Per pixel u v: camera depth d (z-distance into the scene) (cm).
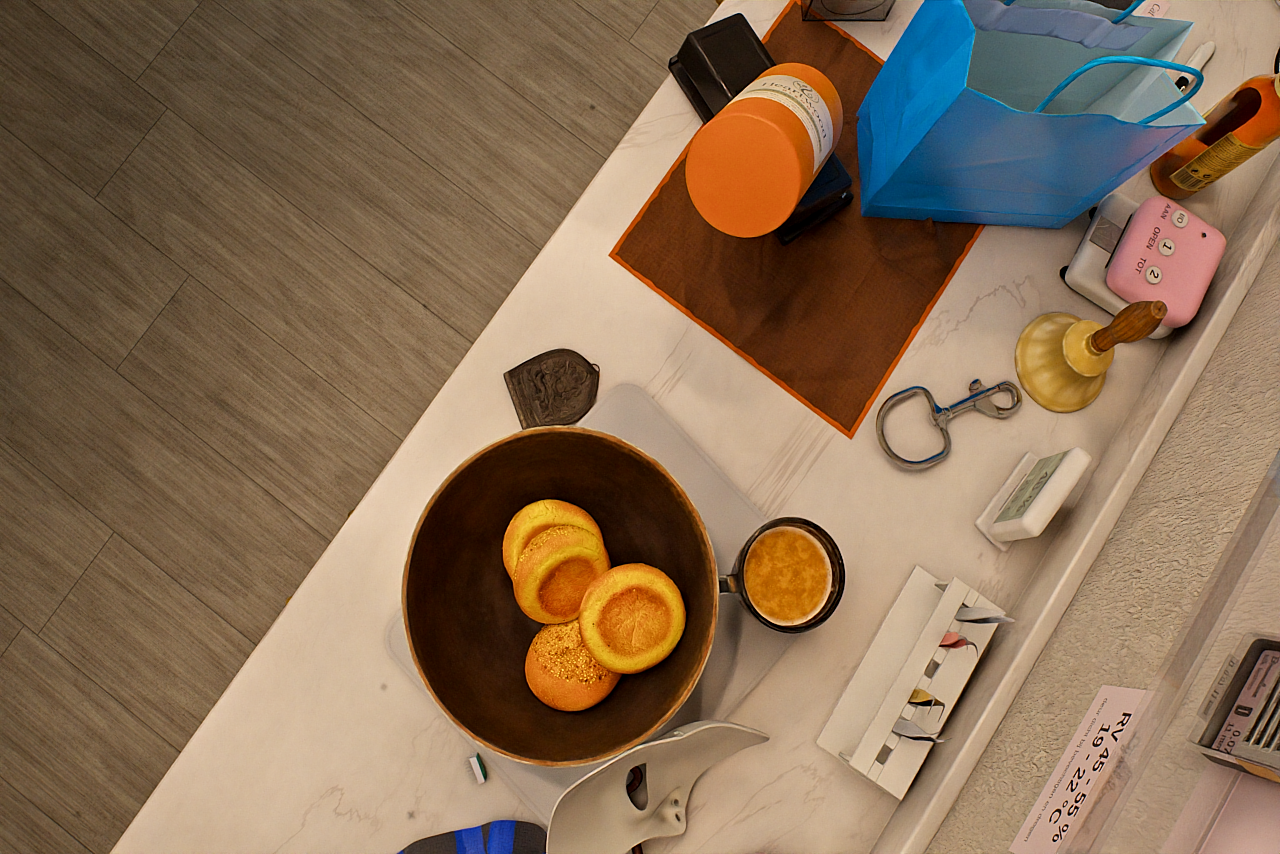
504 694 77.7
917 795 83.0
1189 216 88.3
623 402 88.4
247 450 174.6
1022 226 93.7
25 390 173.3
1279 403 72.1
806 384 90.1
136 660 168.3
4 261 176.2
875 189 88.2
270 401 176.1
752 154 70.1
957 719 85.1
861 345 91.0
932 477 89.9
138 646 168.7
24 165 178.9
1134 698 65.9
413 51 187.1
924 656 82.7
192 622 169.9
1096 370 86.6
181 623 169.7
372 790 82.7
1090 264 90.3
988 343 92.0
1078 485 90.7
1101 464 90.3
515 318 89.2
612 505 81.3
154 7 184.8
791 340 90.6
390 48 186.8
